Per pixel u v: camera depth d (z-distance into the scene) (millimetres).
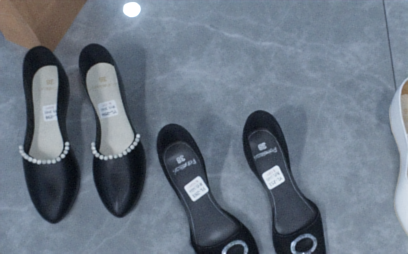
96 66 946
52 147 933
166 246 893
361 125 978
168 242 896
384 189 938
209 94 990
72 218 905
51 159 930
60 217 888
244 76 1004
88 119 966
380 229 914
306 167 947
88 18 1036
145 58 1011
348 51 1029
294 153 956
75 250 887
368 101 995
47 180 890
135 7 1047
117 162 898
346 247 902
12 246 887
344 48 1031
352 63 1021
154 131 962
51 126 935
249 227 908
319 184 938
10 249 885
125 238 896
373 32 1045
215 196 925
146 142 954
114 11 1043
